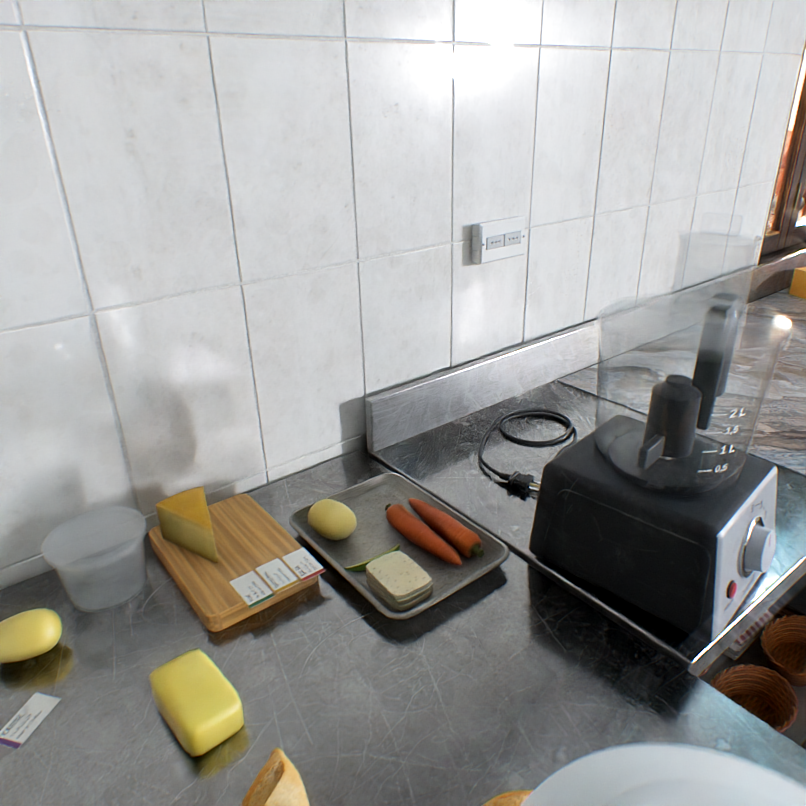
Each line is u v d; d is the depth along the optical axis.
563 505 0.778
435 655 0.706
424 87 0.982
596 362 1.455
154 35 0.736
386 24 0.910
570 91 1.178
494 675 0.680
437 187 1.060
